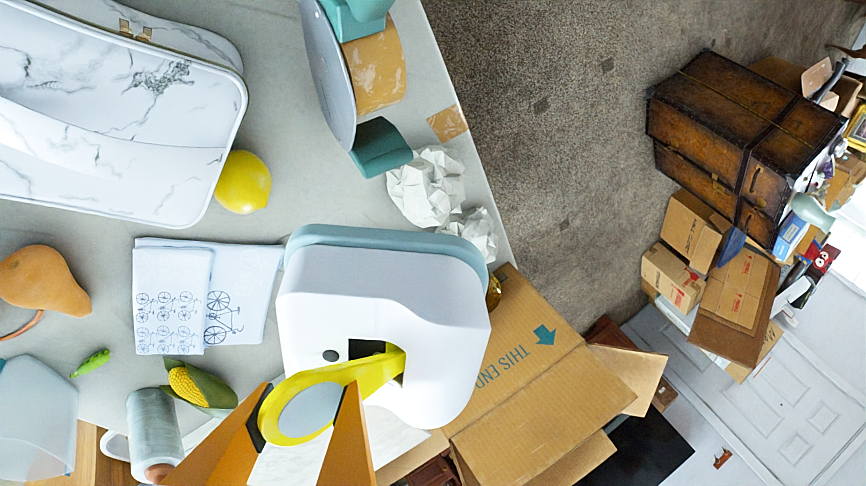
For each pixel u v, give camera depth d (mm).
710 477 2676
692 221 2634
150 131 315
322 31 330
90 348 468
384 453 999
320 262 196
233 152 423
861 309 2914
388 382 212
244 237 520
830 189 2187
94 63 258
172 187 357
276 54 413
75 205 310
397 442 994
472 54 1395
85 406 510
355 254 205
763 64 2373
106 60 263
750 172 1598
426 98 541
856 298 2979
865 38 3214
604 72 1754
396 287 190
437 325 176
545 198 2043
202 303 520
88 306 416
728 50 2147
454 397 205
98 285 433
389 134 448
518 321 752
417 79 519
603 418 591
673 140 1948
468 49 1376
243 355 631
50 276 344
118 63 269
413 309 181
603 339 3138
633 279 3186
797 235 1675
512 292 790
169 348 524
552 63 1578
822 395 2678
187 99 320
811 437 2545
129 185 330
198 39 337
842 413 2554
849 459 2382
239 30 376
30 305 338
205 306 527
